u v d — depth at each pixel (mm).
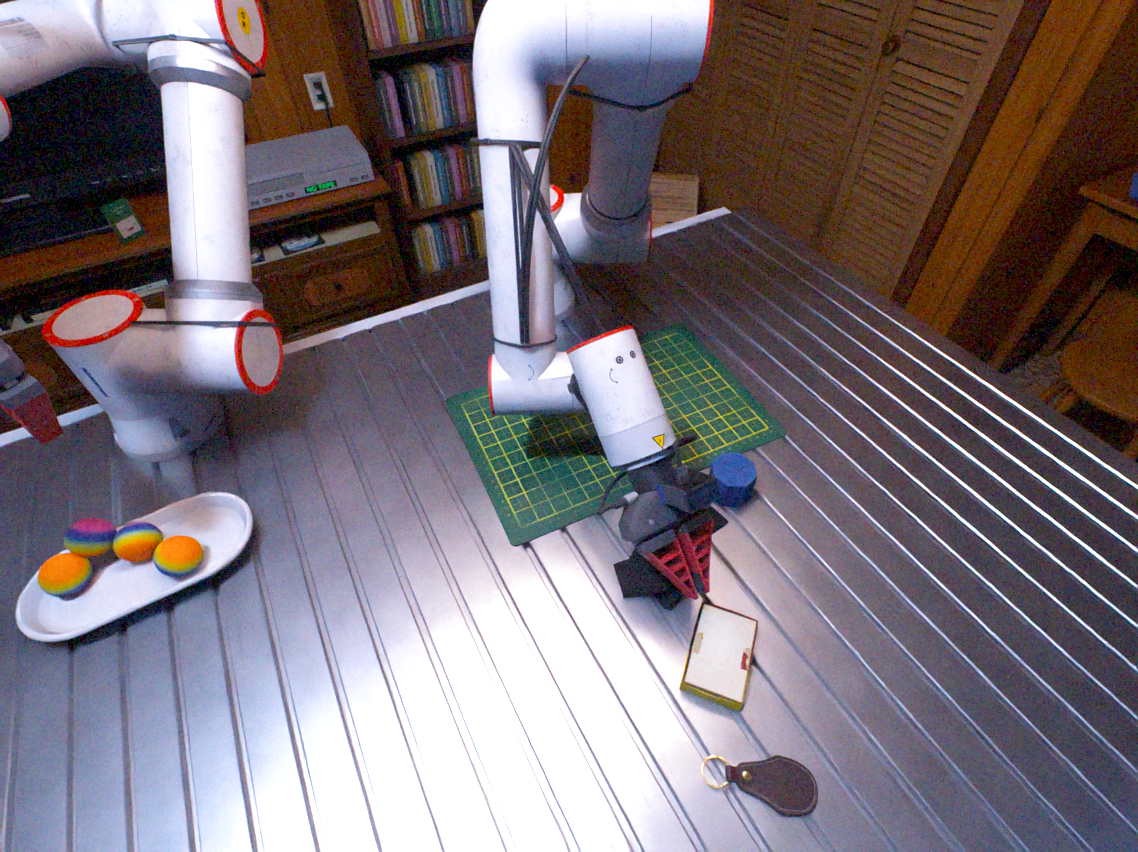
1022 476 859
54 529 811
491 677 676
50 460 892
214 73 743
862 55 1820
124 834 576
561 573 761
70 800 602
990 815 590
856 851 563
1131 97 1504
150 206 1880
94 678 676
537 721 643
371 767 614
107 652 696
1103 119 1506
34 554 785
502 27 582
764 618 719
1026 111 1485
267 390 839
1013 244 1717
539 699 658
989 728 634
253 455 896
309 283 2051
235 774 611
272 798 596
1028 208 1618
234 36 752
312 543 793
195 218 760
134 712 652
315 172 1870
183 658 691
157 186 1971
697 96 2515
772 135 2235
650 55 596
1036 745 623
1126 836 569
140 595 733
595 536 798
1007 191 1590
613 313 1122
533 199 592
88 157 1704
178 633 711
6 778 609
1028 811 583
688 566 684
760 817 583
